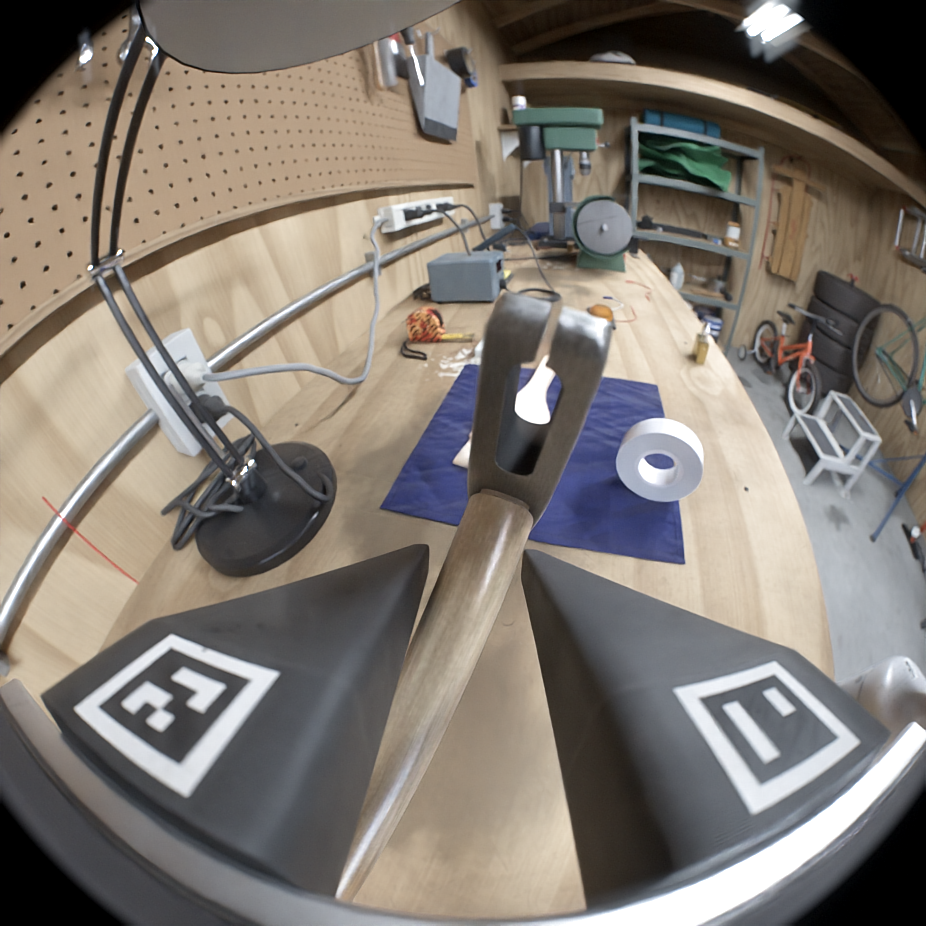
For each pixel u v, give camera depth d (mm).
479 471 72
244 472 275
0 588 91
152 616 223
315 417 413
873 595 680
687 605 193
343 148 375
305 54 60
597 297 632
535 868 94
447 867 99
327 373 330
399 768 56
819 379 1241
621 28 771
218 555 250
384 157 474
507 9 676
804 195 1061
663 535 235
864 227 854
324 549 268
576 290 673
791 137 746
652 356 434
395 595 58
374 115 401
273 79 200
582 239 728
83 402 182
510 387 50
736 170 1251
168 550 280
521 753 148
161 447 278
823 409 1193
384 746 58
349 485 318
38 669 110
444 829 118
